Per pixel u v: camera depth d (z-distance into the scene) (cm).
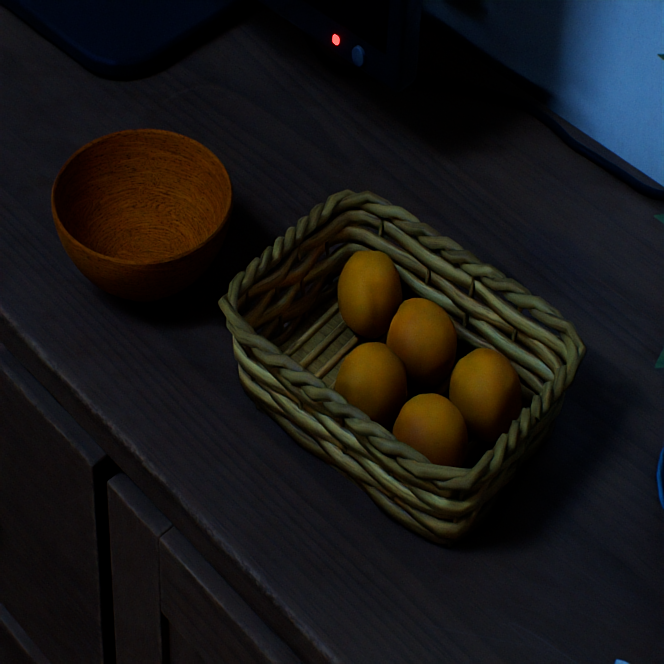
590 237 104.3
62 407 94.6
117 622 96.7
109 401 91.0
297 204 104.9
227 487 86.9
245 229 102.8
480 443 89.3
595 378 94.9
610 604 82.9
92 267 92.0
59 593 102.3
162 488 87.2
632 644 81.1
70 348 93.9
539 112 113.1
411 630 80.8
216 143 109.1
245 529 84.9
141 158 100.6
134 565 91.8
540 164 109.7
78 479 93.6
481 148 110.6
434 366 89.5
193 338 95.2
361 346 87.8
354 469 85.9
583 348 87.7
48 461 96.1
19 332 94.8
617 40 110.3
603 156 110.8
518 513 86.9
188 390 92.0
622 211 106.5
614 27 110.1
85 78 113.6
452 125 112.4
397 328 89.9
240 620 84.4
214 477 87.4
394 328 90.1
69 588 100.7
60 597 102.4
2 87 112.2
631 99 111.2
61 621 103.8
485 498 83.9
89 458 91.9
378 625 80.9
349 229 96.7
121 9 117.1
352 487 87.5
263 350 86.1
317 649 80.1
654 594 83.5
